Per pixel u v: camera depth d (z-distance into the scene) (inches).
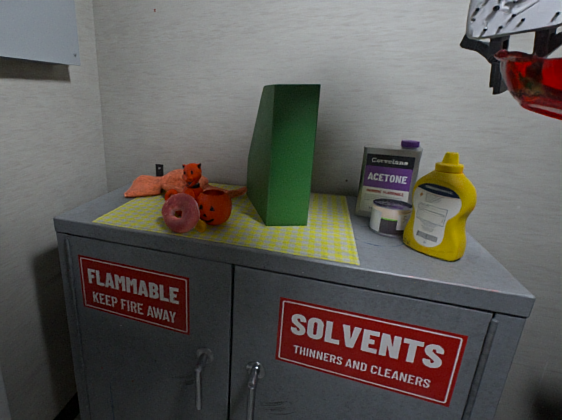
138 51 43.14
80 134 44.10
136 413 34.66
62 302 44.01
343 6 33.64
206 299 27.47
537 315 34.50
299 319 24.78
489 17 15.65
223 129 41.68
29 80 35.70
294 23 35.66
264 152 29.23
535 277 33.69
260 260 24.62
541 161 31.12
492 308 19.80
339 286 22.99
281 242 25.90
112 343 33.17
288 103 26.10
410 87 33.36
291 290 24.42
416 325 21.75
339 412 25.63
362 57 34.19
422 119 33.69
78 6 41.45
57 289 42.88
